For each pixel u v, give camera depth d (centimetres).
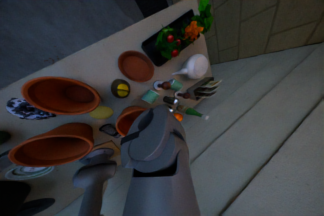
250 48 76.0
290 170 22.6
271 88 44.8
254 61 71.4
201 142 39.7
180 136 14.1
